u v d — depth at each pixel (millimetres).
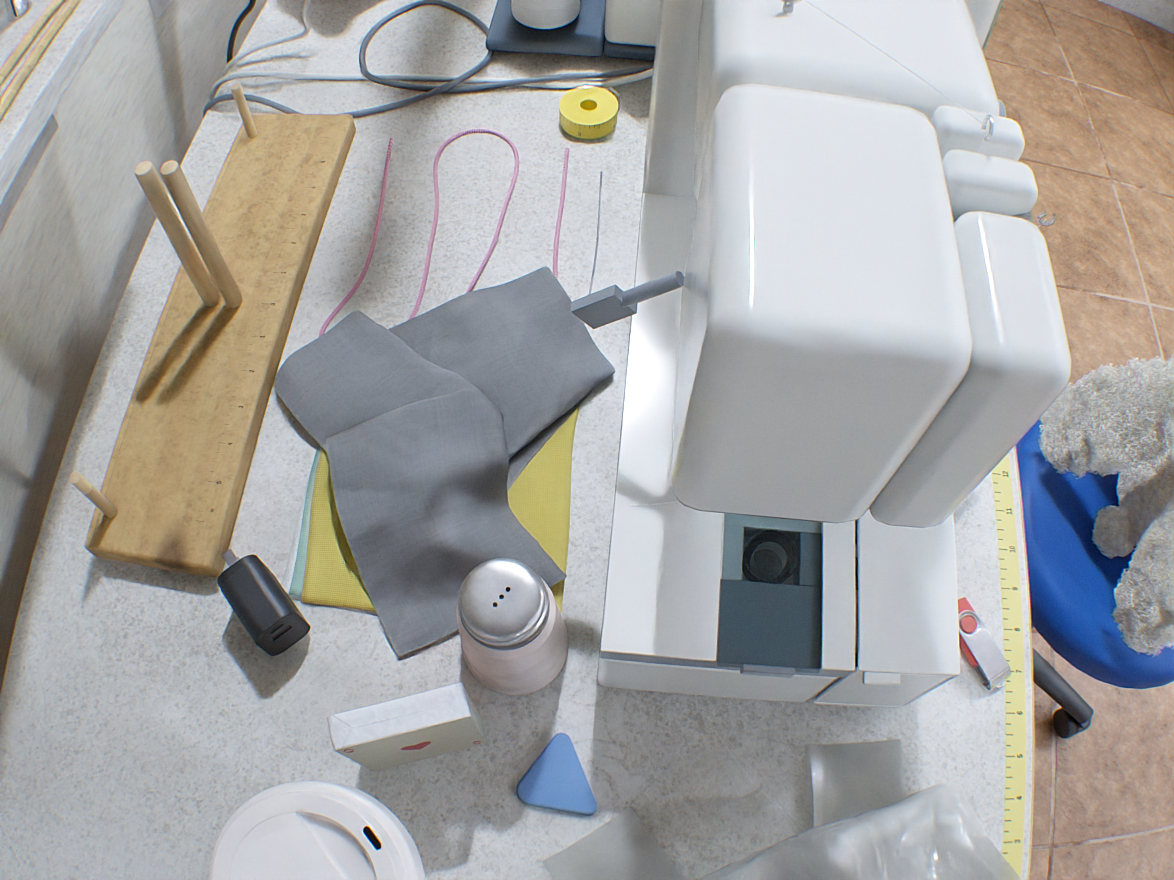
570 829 442
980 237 253
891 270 245
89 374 616
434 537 486
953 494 302
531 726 466
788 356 240
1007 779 448
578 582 503
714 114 286
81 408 551
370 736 377
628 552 414
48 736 452
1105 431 694
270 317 559
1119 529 739
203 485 506
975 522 519
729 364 247
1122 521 738
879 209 255
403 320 581
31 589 493
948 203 262
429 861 433
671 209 506
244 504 522
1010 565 506
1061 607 751
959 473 288
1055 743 1164
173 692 469
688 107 449
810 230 251
